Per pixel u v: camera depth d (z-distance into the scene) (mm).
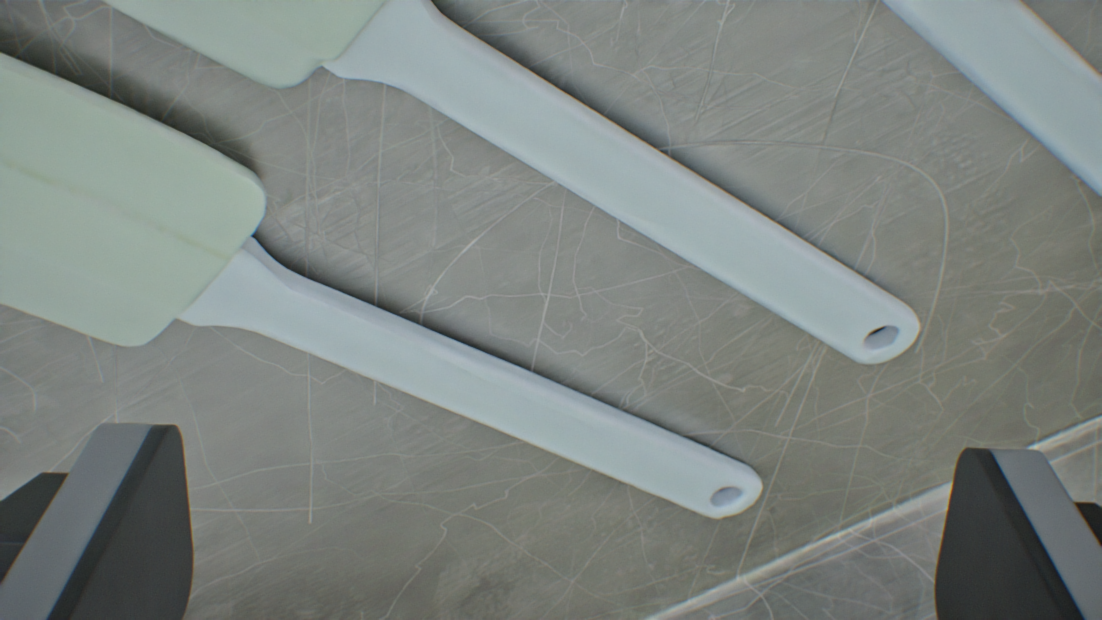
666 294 298
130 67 224
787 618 382
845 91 267
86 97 219
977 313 332
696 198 266
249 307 258
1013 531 120
